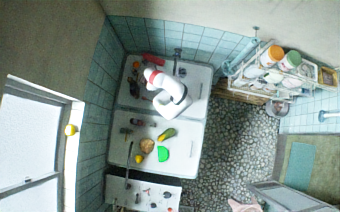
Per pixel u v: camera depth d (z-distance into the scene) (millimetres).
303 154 2208
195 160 1510
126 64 1530
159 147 1486
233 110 2205
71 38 698
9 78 461
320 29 740
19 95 566
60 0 531
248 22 882
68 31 658
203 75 1562
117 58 1381
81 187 1028
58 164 924
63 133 939
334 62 997
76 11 667
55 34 576
